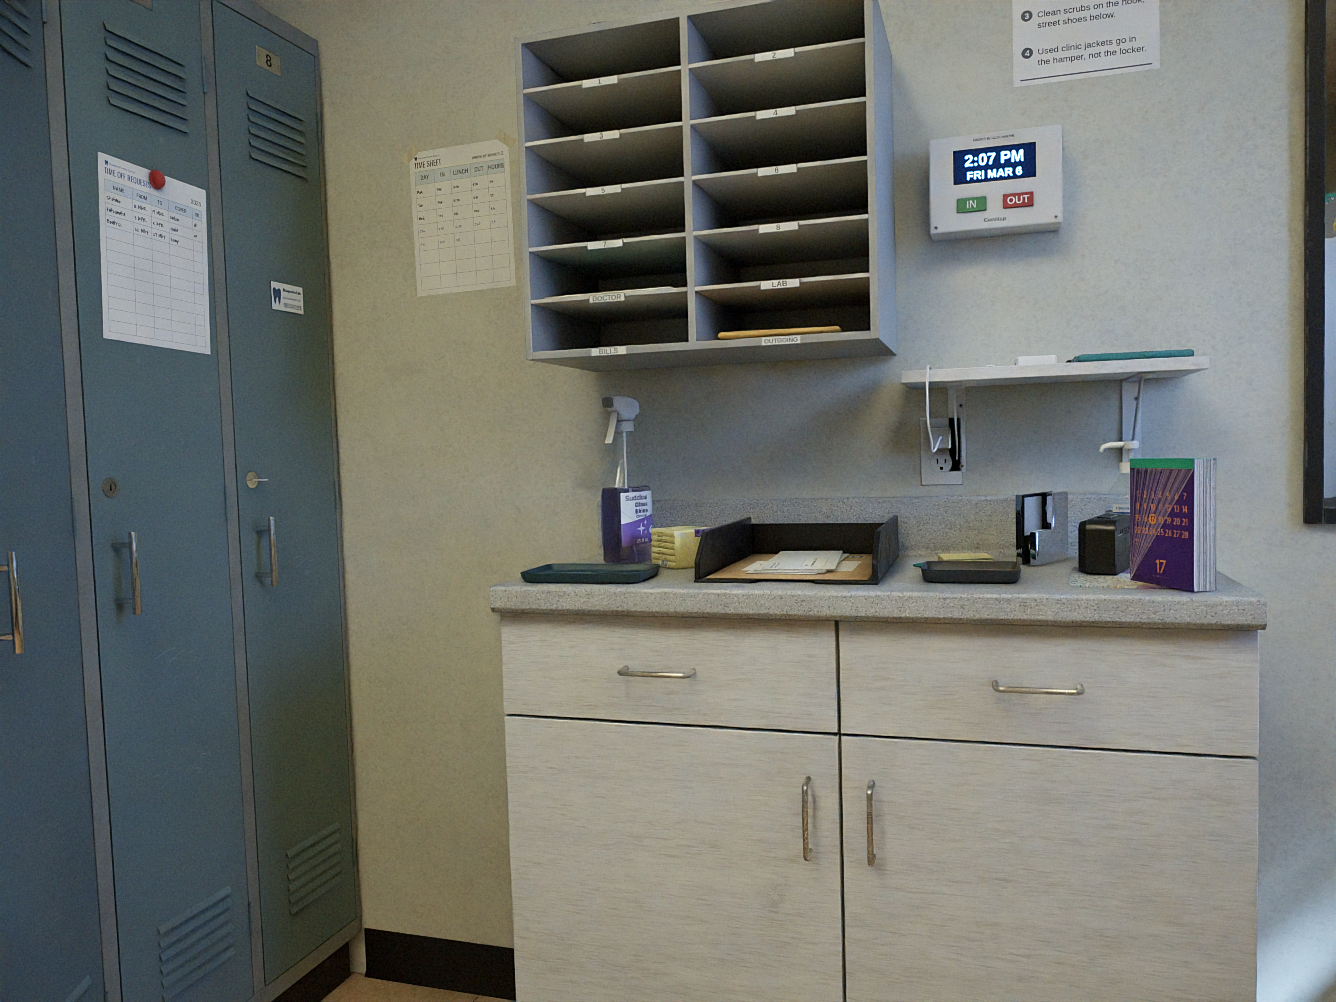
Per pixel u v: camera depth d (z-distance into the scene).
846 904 1.337
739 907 1.383
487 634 1.958
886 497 1.689
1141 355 1.405
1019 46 1.596
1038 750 1.249
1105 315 1.584
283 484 1.866
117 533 1.507
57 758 1.365
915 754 1.296
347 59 1.973
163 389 1.595
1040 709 1.245
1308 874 1.545
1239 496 1.542
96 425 1.473
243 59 1.775
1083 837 1.239
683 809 1.399
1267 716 1.549
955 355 1.657
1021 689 1.217
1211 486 1.189
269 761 1.820
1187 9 1.521
